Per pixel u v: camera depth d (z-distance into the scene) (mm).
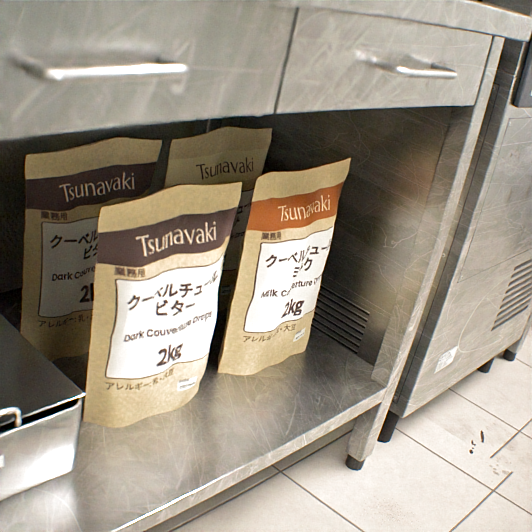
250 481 1261
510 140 1160
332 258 1389
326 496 1263
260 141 1307
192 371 1067
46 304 1064
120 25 539
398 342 1215
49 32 495
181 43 593
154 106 603
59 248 1038
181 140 1159
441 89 943
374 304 1344
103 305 927
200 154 1200
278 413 1124
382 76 829
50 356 1109
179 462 976
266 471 1294
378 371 1254
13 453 809
